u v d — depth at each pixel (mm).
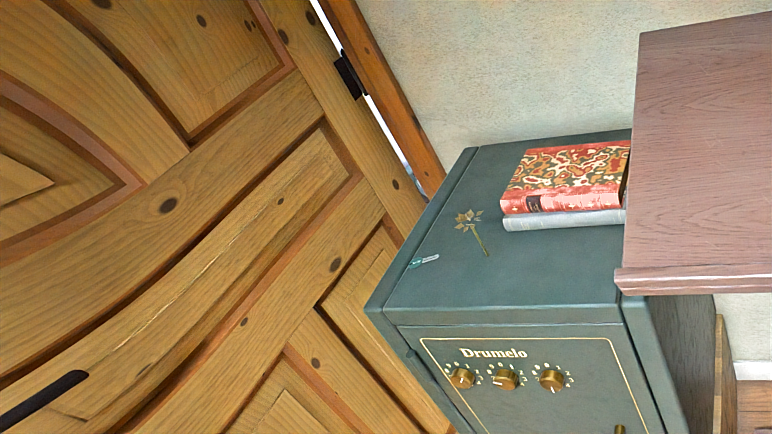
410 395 1222
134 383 725
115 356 706
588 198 830
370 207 1144
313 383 986
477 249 885
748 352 1450
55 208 671
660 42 795
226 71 863
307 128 1010
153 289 748
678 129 689
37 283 654
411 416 1225
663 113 712
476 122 1149
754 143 644
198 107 820
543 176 900
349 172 1113
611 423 912
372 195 1152
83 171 690
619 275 569
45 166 663
